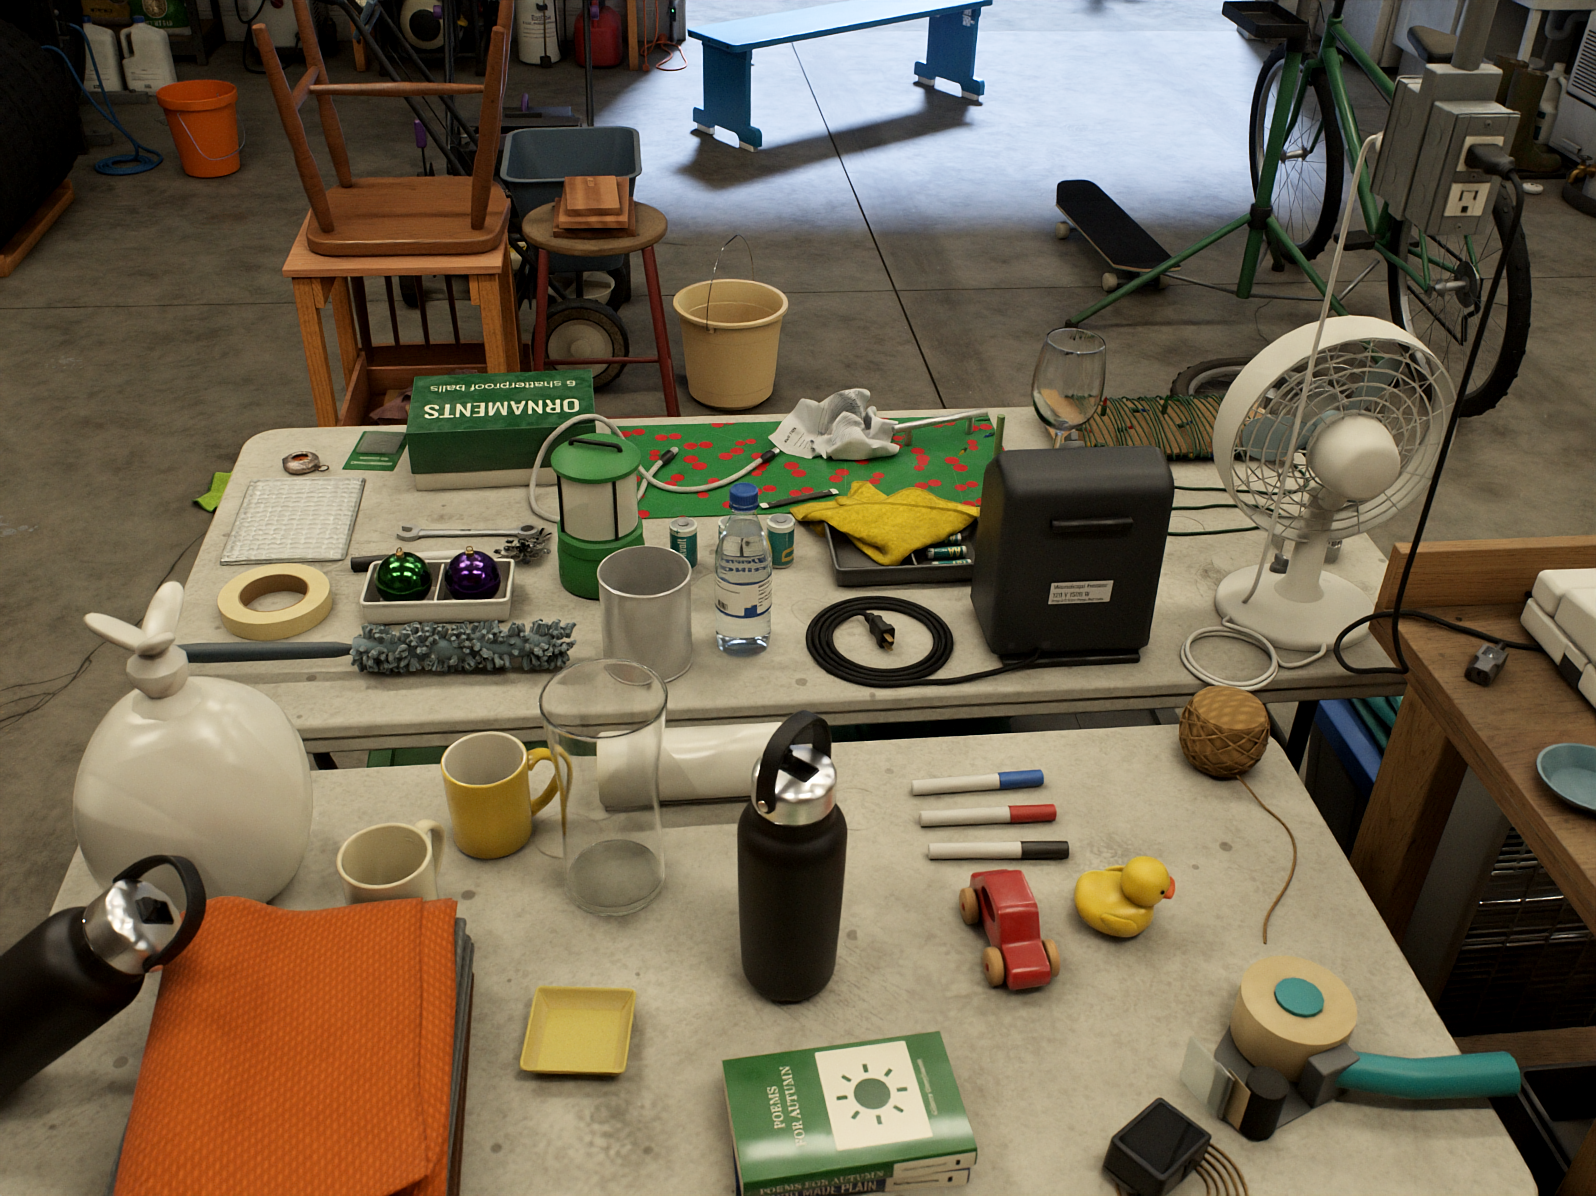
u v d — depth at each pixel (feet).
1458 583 4.883
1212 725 4.847
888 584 5.898
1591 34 17.868
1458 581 4.878
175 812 4.005
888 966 4.257
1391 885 5.272
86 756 4.068
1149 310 14.335
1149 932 4.393
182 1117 3.346
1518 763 4.275
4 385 12.381
